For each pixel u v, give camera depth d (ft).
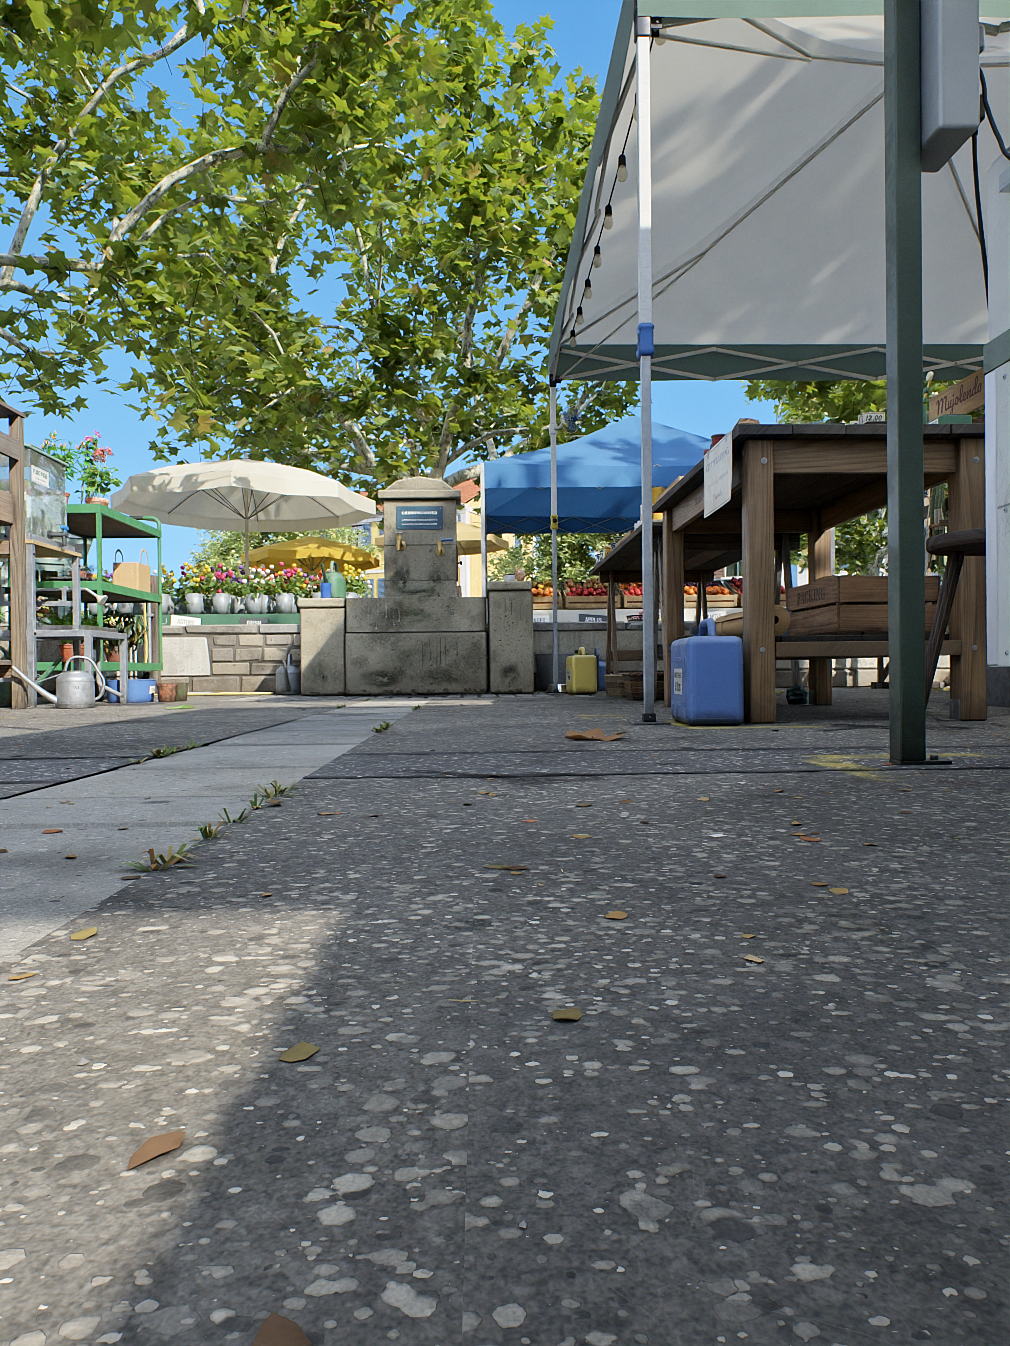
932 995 1.350
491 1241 0.780
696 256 15.522
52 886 2.142
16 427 12.882
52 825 3.020
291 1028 1.250
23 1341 0.668
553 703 13.028
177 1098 1.048
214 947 1.622
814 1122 0.977
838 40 10.738
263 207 31.695
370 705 13.054
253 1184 0.870
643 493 7.984
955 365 18.001
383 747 5.828
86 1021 1.283
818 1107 1.011
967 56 4.293
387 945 1.623
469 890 2.022
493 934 1.684
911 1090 1.049
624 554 14.810
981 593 7.921
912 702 4.475
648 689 7.993
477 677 18.573
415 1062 1.137
